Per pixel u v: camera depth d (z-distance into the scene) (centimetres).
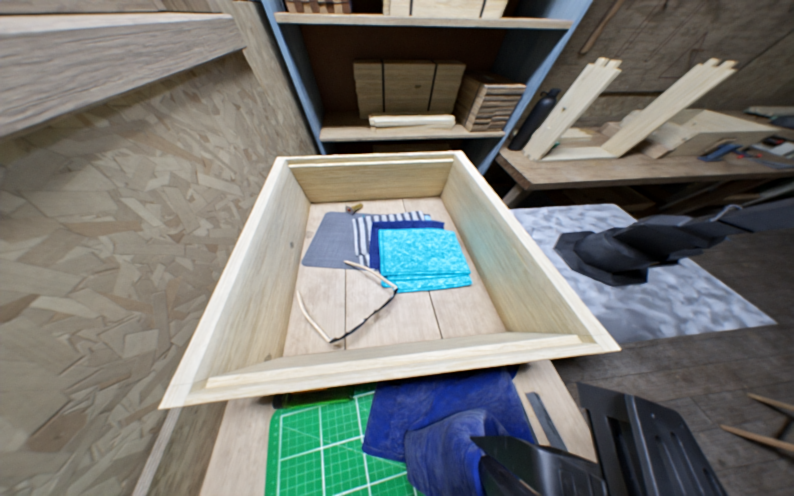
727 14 81.8
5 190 12.3
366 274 36.7
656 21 81.6
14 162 12.8
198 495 19.8
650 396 88.6
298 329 30.2
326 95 95.5
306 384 15.1
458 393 23.1
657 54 92.7
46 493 12.3
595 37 83.1
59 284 13.9
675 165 96.2
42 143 14.0
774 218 21.5
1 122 11.6
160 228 20.9
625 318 36.7
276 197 32.1
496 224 29.6
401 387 22.3
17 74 12.3
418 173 43.7
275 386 14.9
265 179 43.2
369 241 39.6
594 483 8.1
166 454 17.6
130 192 18.7
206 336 17.1
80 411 14.1
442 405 22.6
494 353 17.9
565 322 20.2
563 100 77.4
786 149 106.5
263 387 14.9
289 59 57.2
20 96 12.3
